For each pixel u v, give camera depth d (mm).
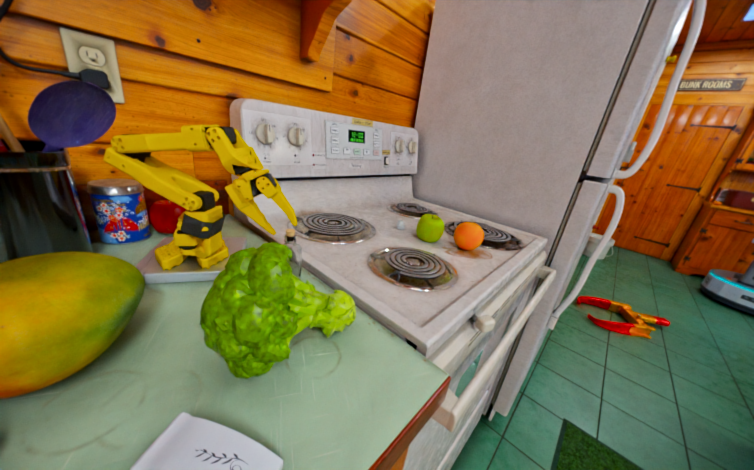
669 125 3561
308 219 769
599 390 1476
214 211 432
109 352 303
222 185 728
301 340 356
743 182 3242
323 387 296
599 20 749
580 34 780
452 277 555
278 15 693
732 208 3015
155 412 250
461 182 1104
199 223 413
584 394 1438
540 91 869
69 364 238
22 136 480
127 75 549
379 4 923
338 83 909
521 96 907
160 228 578
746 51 3082
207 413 255
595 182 814
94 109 402
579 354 1732
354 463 232
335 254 594
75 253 283
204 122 670
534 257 835
